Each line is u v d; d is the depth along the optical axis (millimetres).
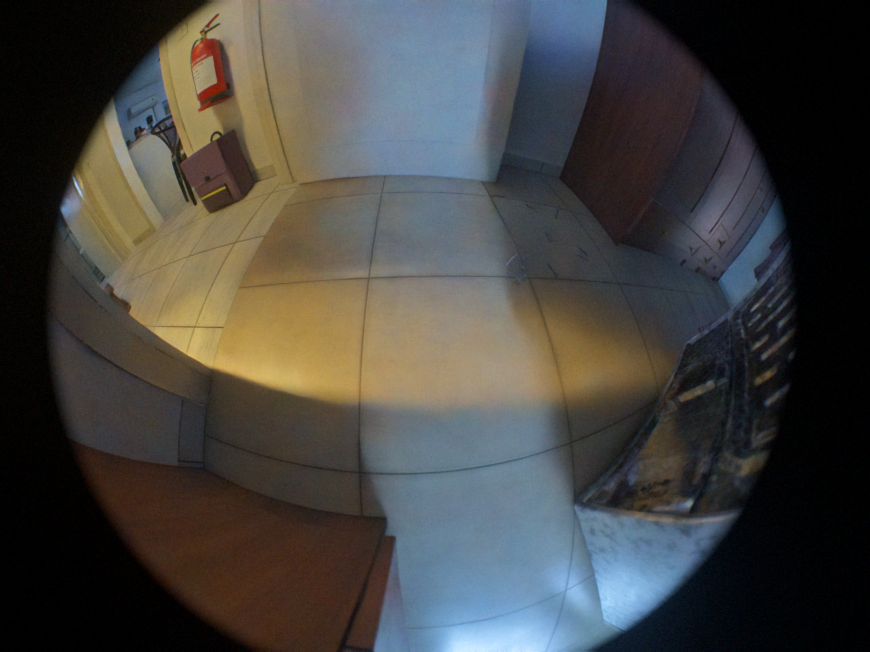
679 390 230
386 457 306
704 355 222
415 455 310
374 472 291
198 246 581
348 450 307
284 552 97
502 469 295
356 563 112
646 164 365
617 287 523
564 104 558
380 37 273
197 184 545
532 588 137
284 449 292
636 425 306
